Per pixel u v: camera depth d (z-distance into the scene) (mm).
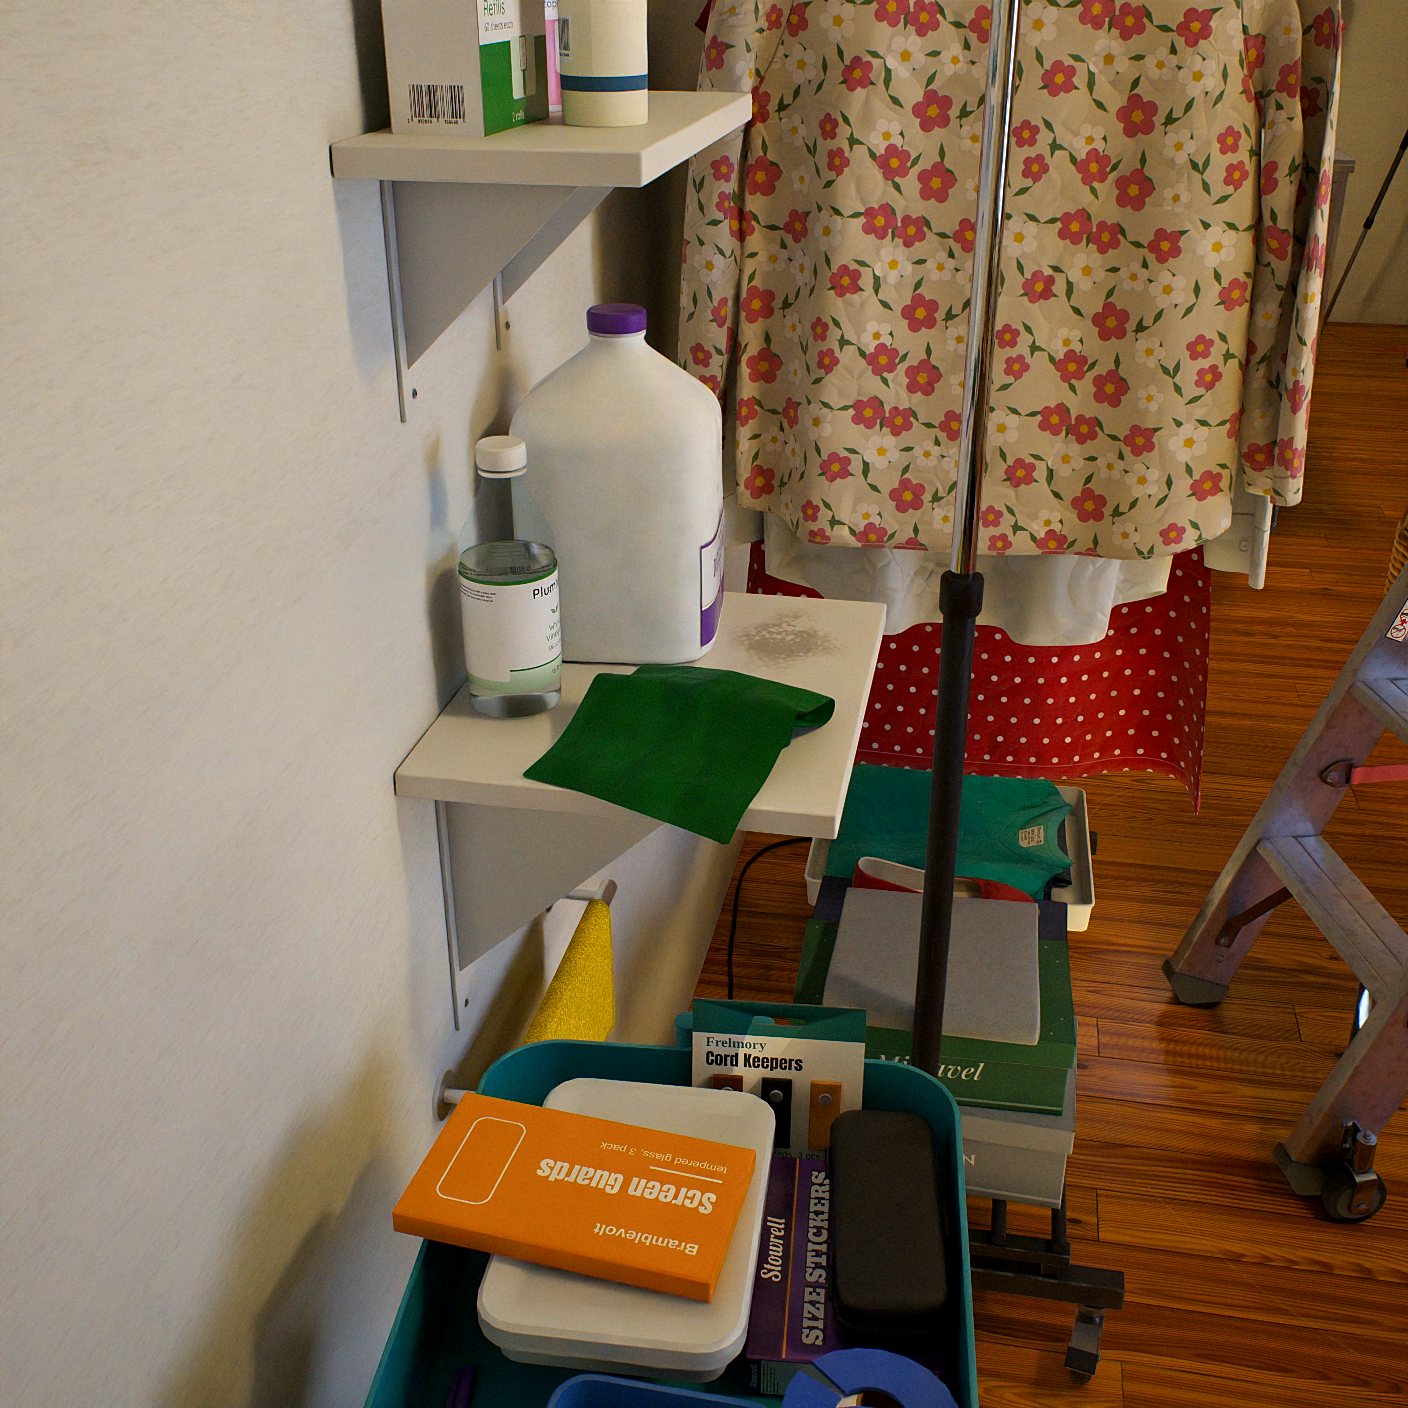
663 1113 956
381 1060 1068
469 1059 1264
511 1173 882
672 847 2064
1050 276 1357
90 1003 701
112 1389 748
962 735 1418
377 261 947
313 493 886
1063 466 1434
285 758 878
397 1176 1119
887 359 1410
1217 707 3199
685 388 1148
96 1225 722
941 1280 858
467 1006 1234
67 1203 696
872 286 1379
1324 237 1297
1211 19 1241
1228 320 1342
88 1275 718
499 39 900
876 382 1418
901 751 1961
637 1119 951
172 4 698
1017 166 1319
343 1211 1022
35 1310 678
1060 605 1561
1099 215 1333
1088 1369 1630
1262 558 1522
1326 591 3767
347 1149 1020
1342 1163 1905
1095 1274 1680
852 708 1129
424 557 1068
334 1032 982
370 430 958
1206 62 1253
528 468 1133
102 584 682
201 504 761
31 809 644
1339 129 6097
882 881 1965
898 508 1470
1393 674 2081
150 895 745
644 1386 791
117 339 678
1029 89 1292
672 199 1737
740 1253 850
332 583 922
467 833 1149
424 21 875
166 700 744
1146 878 2617
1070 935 2467
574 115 943
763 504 1509
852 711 1125
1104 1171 1996
